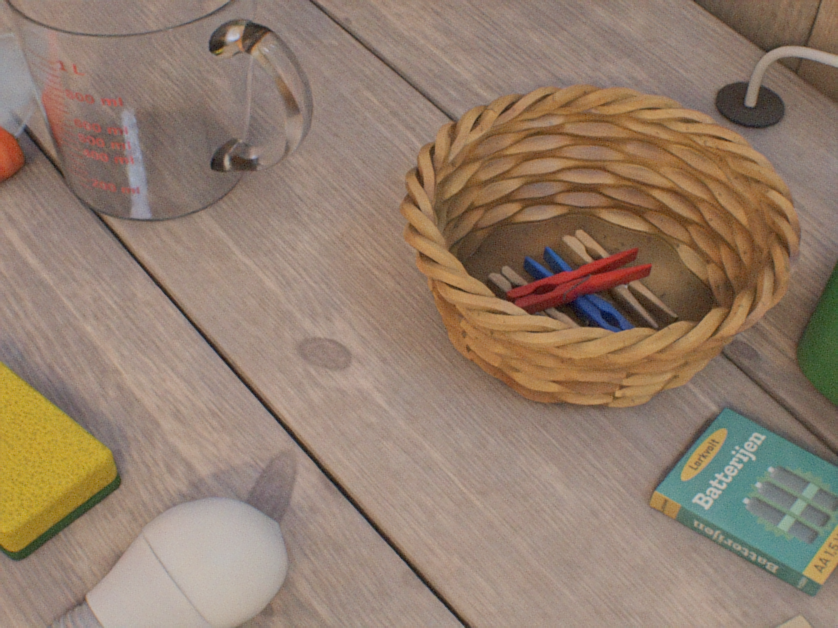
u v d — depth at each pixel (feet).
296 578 1.971
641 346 1.910
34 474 1.947
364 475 2.089
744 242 2.205
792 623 1.936
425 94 2.650
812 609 1.963
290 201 2.444
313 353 2.233
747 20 2.813
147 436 2.117
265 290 2.312
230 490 2.061
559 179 2.357
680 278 2.336
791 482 2.045
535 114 2.233
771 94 2.662
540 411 2.176
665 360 2.013
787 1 2.689
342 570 1.983
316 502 2.055
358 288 2.323
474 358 2.163
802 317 2.318
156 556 1.790
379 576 1.979
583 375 2.025
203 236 2.384
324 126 2.569
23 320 2.251
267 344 2.240
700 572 2.000
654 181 2.320
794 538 1.983
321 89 2.634
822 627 1.945
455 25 2.773
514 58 2.714
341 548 2.006
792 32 2.724
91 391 2.166
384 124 2.578
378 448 2.121
